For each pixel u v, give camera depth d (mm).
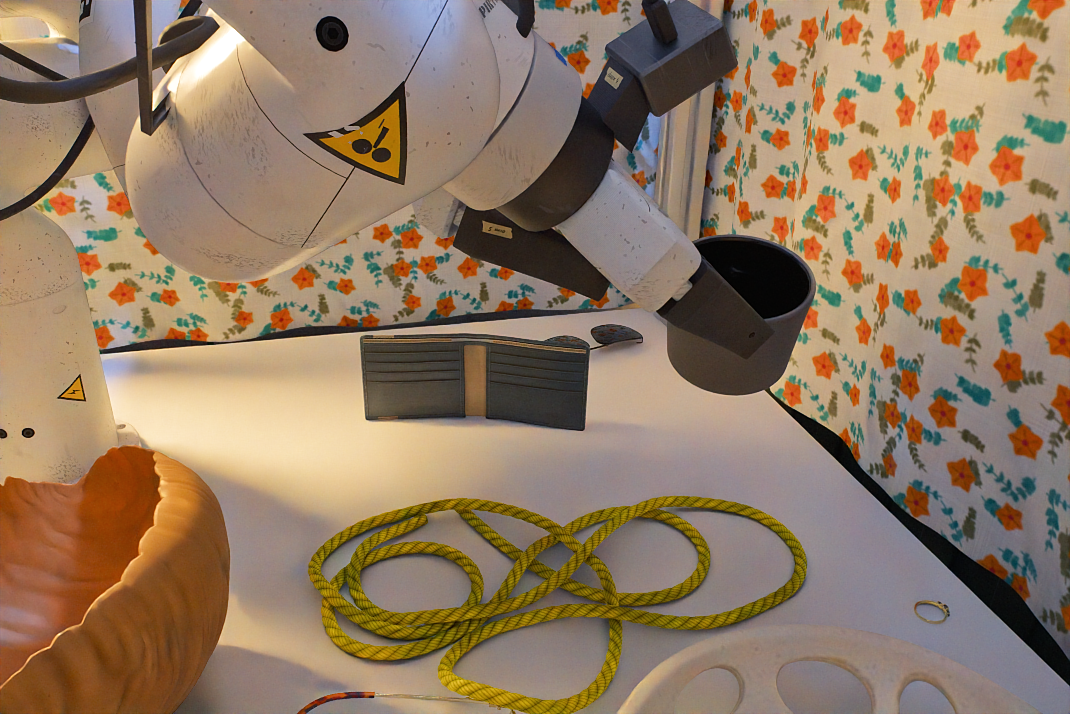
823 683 513
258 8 207
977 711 439
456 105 242
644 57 375
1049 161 517
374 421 770
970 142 566
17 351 607
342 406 792
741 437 759
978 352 584
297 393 812
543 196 376
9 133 558
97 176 821
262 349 893
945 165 590
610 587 559
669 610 565
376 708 489
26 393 621
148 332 901
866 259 698
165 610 397
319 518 643
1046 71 508
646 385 841
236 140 250
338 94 221
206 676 507
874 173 675
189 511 438
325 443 735
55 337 620
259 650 526
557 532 610
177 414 773
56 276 611
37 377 620
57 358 625
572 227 384
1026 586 578
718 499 661
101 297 864
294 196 257
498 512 633
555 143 356
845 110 690
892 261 660
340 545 613
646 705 427
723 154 906
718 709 494
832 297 740
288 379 836
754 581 592
